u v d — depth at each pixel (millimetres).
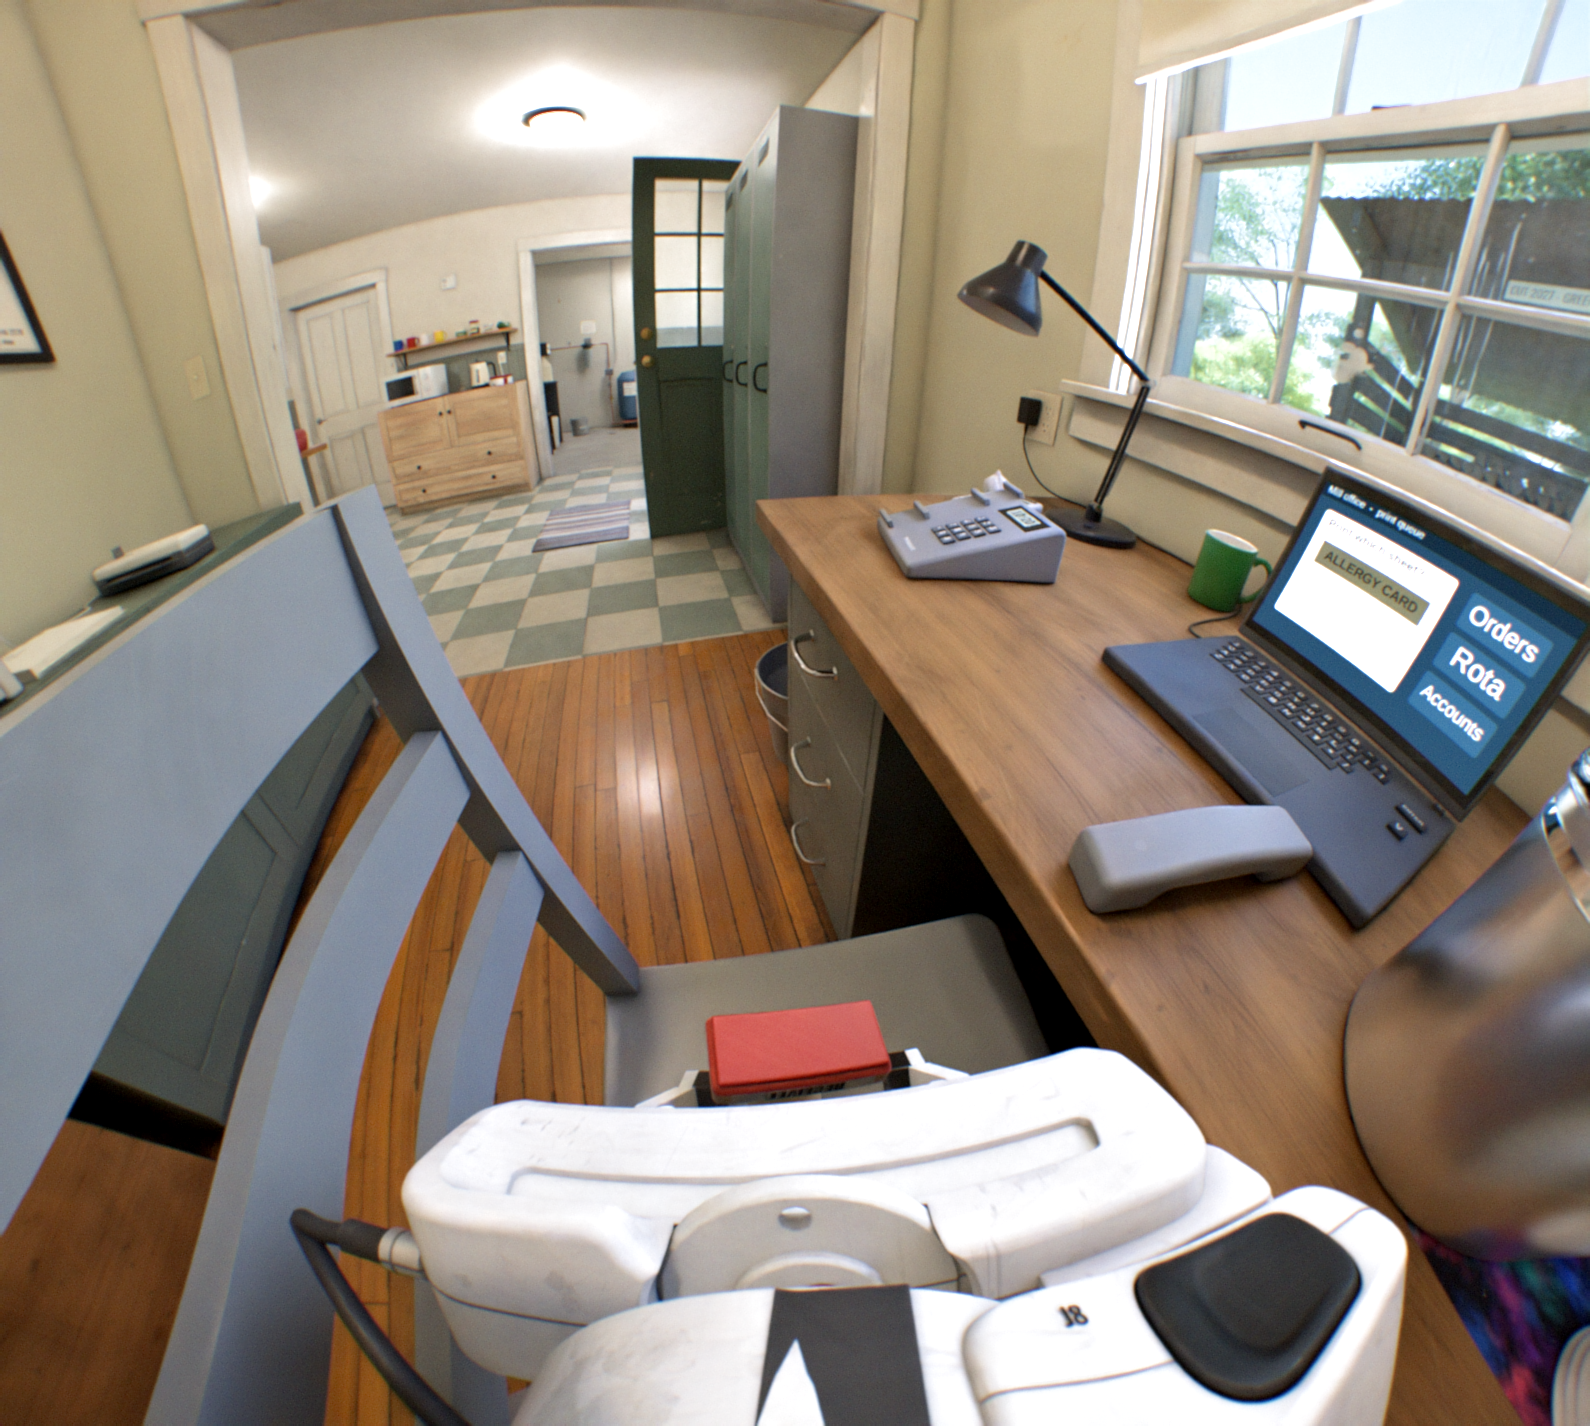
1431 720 307
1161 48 388
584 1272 59
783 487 1726
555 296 5337
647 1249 66
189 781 101
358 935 168
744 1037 156
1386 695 352
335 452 3245
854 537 715
